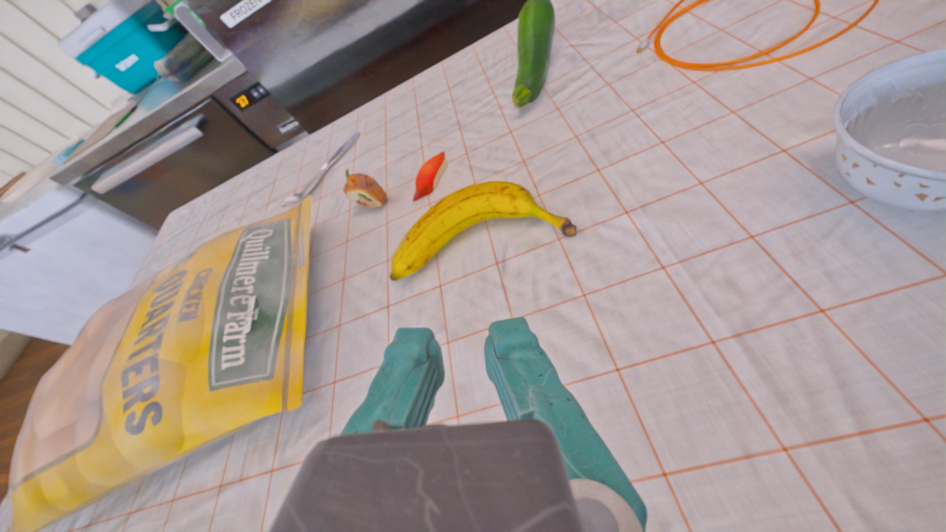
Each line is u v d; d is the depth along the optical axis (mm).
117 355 299
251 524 262
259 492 274
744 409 181
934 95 197
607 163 310
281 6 639
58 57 1521
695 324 212
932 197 172
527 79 378
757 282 211
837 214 213
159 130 1017
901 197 181
